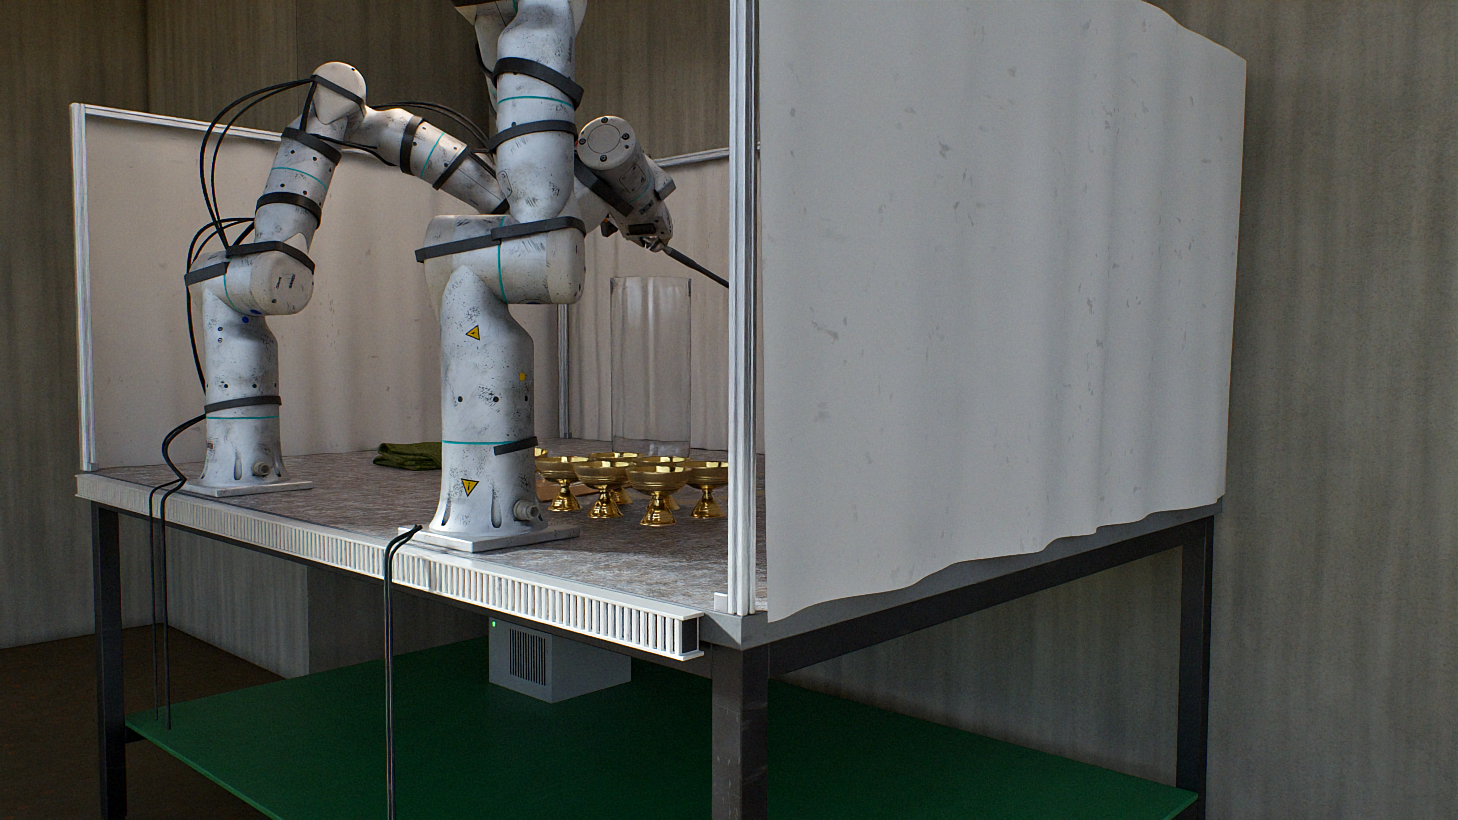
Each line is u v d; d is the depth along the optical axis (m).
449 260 1.446
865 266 1.161
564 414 3.286
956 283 1.292
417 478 2.235
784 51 1.047
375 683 2.673
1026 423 1.410
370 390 2.870
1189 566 2.014
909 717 2.434
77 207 2.321
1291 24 1.974
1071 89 1.478
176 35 3.933
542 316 3.257
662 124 3.100
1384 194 1.885
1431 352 1.847
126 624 4.170
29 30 3.858
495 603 1.304
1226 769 2.107
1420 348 1.858
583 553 1.406
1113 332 1.630
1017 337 1.400
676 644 1.092
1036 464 1.421
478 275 1.451
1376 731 1.928
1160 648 2.185
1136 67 1.626
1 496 3.858
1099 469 1.617
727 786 1.108
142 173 2.444
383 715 2.437
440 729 2.348
